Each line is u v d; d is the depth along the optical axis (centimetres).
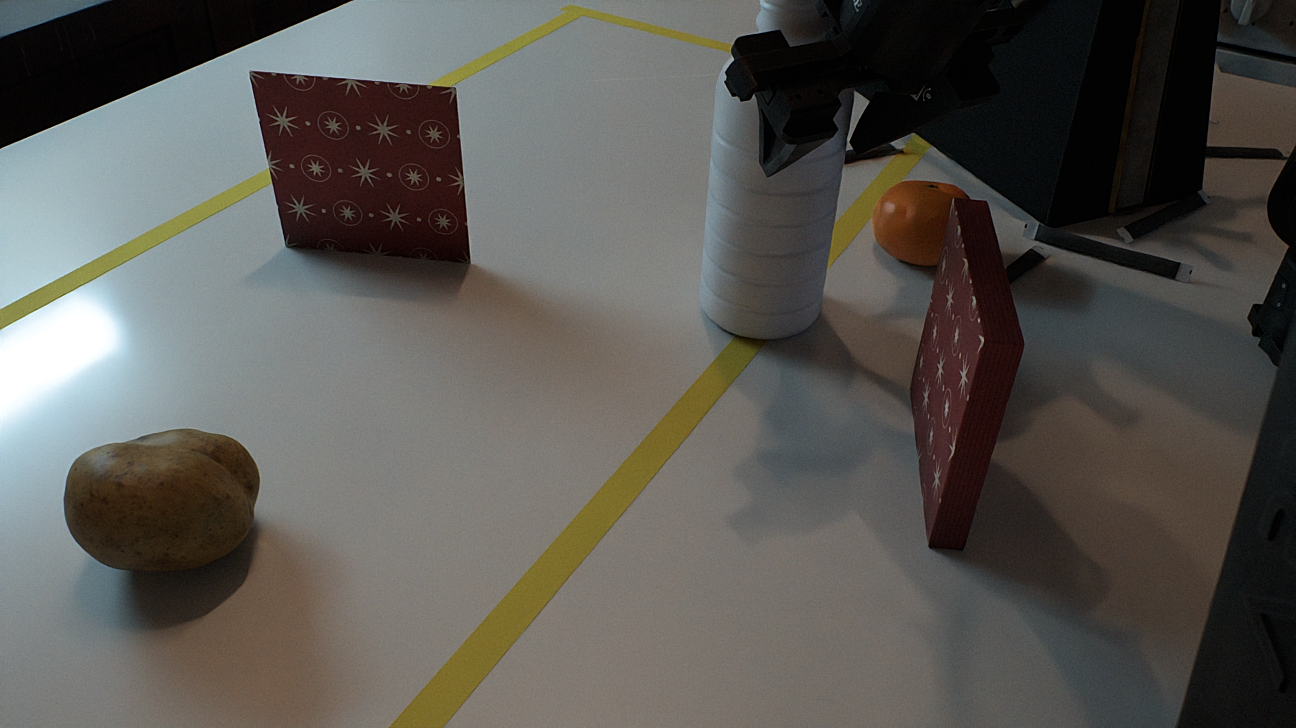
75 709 45.6
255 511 54.8
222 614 49.7
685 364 65.6
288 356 64.8
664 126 90.9
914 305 71.4
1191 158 82.6
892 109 59.2
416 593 51.1
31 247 73.0
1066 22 76.1
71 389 61.7
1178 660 49.7
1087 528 56.0
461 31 105.6
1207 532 56.1
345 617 49.9
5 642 48.1
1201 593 52.8
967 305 50.9
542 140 88.1
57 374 62.7
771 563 53.4
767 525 55.4
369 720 45.7
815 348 67.3
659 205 80.5
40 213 76.5
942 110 56.5
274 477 56.8
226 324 67.1
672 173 84.5
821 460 59.3
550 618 50.2
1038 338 69.0
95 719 45.3
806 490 57.5
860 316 70.2
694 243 76.5
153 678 46.9
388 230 72.4
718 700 47.1
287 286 70.5
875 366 66.1
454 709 46.2
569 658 48.5
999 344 47.0
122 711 45.6
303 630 49.2
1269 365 67.6
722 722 46.2
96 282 70.1
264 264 72.4
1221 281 75.1
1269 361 68.0
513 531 54.4
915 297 72.2
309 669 47.6
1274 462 24.1
